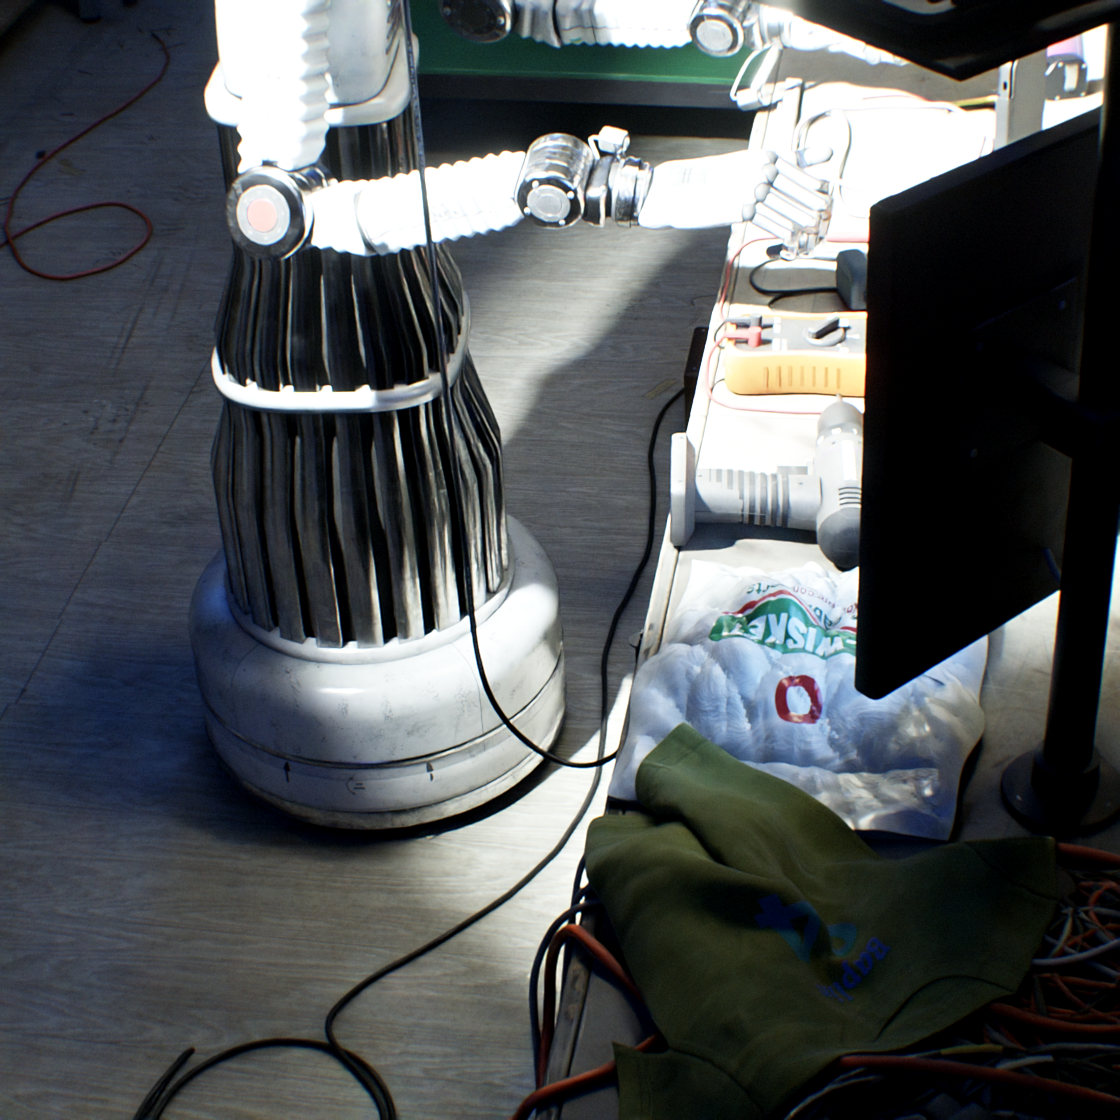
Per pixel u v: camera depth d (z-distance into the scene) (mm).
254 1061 2462
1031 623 1736
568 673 3005
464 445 2580
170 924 2647
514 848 2730
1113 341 1340
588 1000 1436
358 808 2707
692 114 4450
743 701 1616
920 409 1396
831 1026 1337
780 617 1648
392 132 2361
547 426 3514
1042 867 1437
